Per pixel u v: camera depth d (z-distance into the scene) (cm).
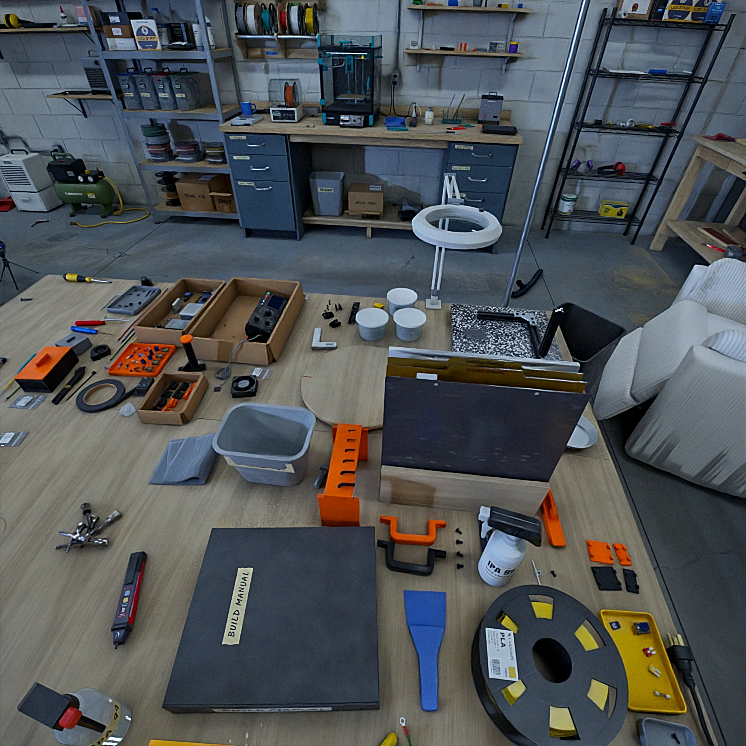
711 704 113.4
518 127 326.9
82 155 382.3
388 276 302.7
